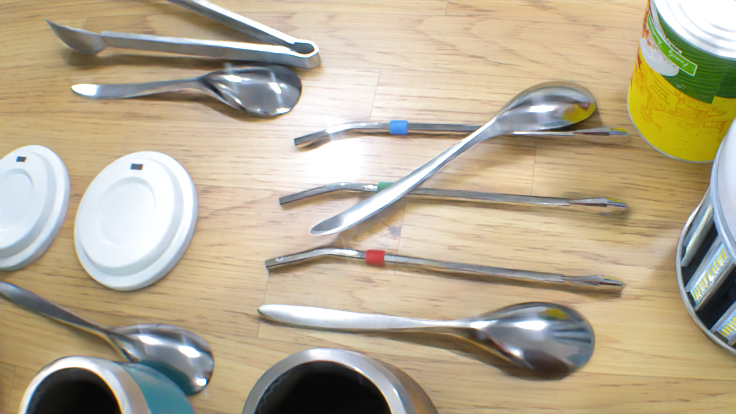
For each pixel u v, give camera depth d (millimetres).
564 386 357
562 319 360
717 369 361
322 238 384
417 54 432
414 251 383
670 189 400
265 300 370
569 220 392
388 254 376
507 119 390
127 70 427
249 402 262
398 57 431
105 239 367
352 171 400
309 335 363
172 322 363
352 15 443
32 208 371
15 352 350
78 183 394
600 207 385
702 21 323
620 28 442
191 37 437
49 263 373
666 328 369
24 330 356
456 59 431
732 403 354
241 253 380
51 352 352
